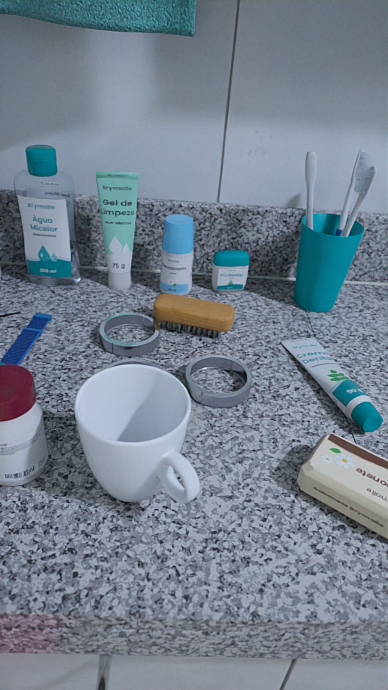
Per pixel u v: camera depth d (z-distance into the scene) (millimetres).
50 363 514
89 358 525
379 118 601
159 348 548
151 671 415
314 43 554
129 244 619
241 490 397
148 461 325
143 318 572
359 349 573
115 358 528
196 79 574
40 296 622
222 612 317
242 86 579
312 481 382
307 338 581
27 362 512
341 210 669
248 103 590
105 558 342
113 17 461
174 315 558
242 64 565
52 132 607
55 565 336
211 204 650
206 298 646
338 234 614
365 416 445
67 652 342
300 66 567
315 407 485
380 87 580
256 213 649
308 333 594
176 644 336
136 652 343
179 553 349
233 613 317
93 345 544
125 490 349
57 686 432
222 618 315
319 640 334
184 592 326
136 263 691
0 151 620
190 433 445
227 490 396
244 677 424
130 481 339
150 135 610
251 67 567
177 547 353
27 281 651
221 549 354
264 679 427
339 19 540
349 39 552
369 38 551
